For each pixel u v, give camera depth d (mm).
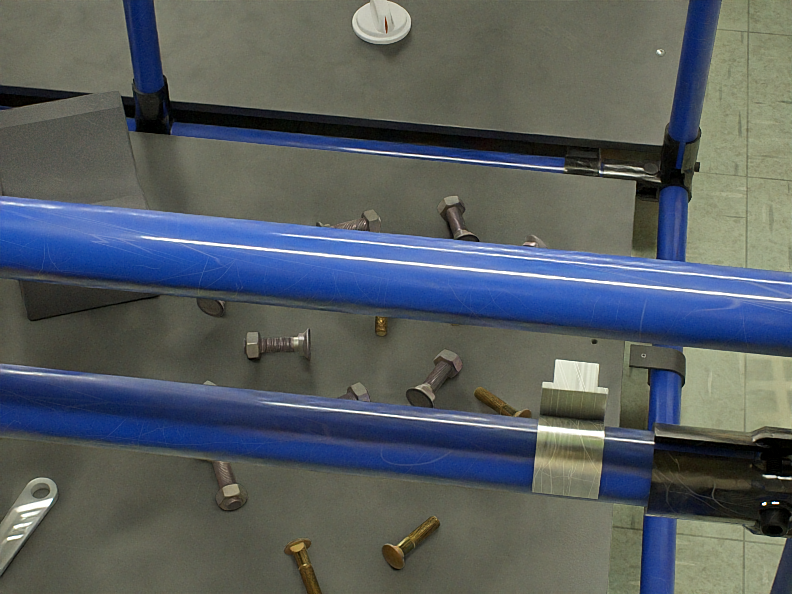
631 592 1645
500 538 1500
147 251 606
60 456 1550
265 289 606
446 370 1589
